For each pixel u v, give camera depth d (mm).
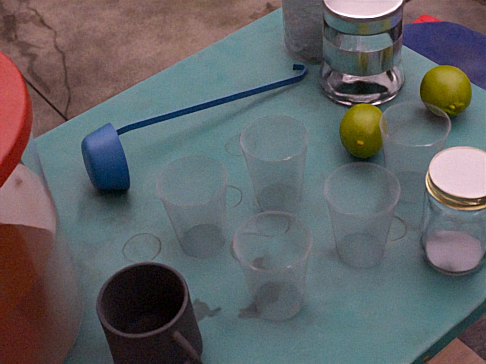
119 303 746
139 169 959
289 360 747
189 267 840
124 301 751
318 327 770
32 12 2659
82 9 2643
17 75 654
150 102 1052
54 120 2226
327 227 863
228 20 2512
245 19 2507
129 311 766
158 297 767
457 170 738
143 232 883
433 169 742
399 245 835
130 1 2651
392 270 812
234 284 818
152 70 2355
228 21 2507
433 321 763
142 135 1004
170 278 733
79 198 932
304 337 763
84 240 883
